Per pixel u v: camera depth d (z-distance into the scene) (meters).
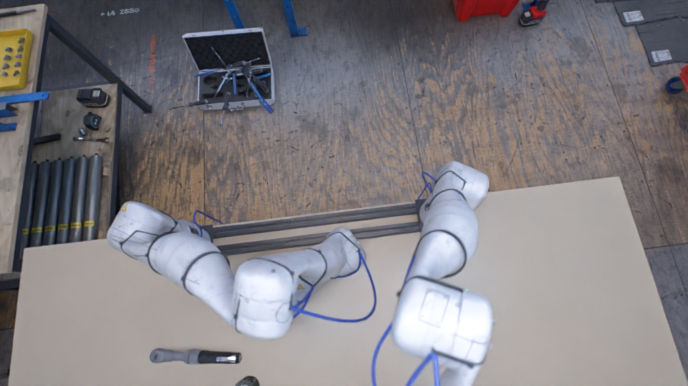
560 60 2.098
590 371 0.968
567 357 0.978
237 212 1.879
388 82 2.075
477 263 1.051
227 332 1.010
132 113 2.047
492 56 2.112
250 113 2.035
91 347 1.004
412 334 0.388
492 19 2.183
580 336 0.992
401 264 1.053
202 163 1.957
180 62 2.134
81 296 1.042
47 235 1.494
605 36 2.139
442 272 0.509
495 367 0.975
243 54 1.979
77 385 0.978
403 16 2.198
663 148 1.939
